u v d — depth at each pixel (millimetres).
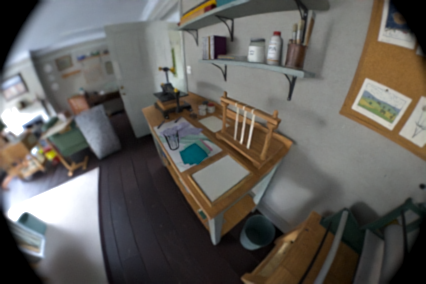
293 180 774
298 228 650
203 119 987
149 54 1685
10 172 949
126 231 975
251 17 556
